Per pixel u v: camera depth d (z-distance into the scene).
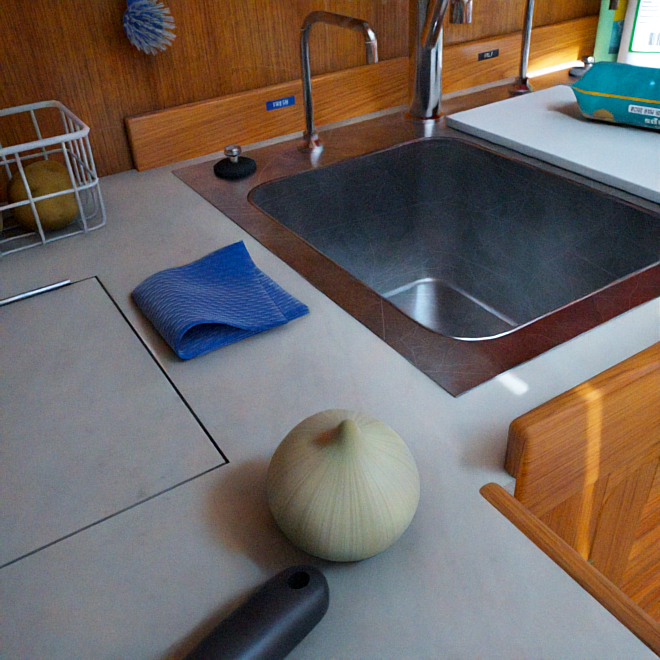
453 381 0.436
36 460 0.400
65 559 0.341
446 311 0.848
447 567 0.324
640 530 0.527
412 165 0.823
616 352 0.454
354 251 0.831
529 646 0.290
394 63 0.898
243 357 0.473
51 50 0.690
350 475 0.298
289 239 0.615
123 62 0.732
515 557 0.327
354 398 0.430
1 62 0.672
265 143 0.837
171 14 0.736
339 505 0.297
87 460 0.398
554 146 0.736
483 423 0.405
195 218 0.667
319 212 0.779
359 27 0.636
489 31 0.978
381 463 0.304
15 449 0.409
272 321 0.497
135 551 0.342
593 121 0.795
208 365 0.468
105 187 0.748
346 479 0.297
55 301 0.551
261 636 0.274
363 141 0.818
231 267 0.552
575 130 0.773
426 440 0.396
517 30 1.005
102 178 0.771
